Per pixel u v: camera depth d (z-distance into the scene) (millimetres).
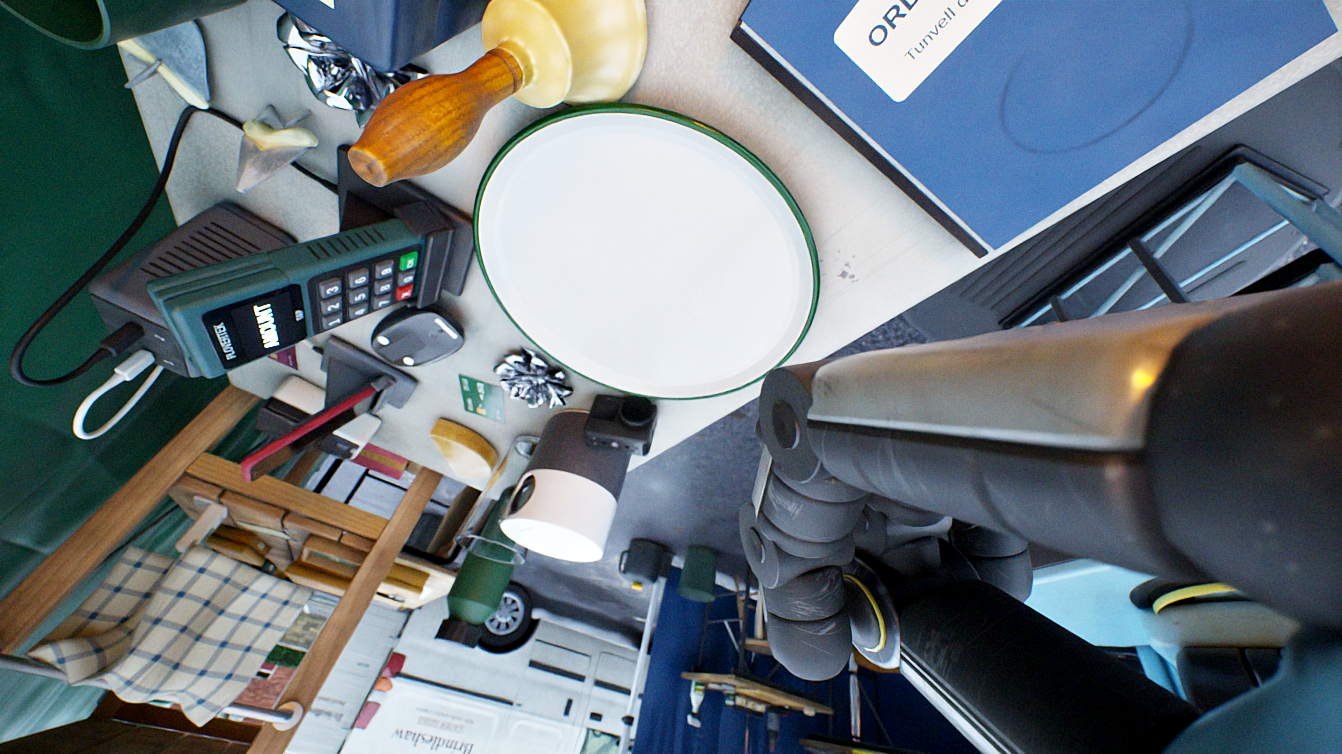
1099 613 444
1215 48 189
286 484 699
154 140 352
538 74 201
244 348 279
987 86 213
